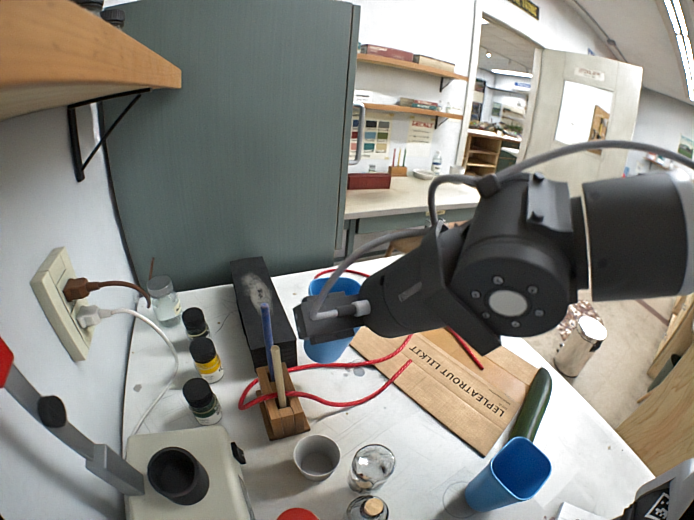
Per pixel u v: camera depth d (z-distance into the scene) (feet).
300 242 2.127
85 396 0.772
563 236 0.331
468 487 0.823
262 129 1.632
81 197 1.036
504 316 0.416
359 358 1.488
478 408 1.199
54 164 0.771
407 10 4.594
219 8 1.163
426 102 5.308
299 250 2.157
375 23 4.568
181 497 0.538
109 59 0.305
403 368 1.399
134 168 1.415
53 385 0.588
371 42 4.757
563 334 5.509
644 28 4.009
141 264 1.703
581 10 5.468
